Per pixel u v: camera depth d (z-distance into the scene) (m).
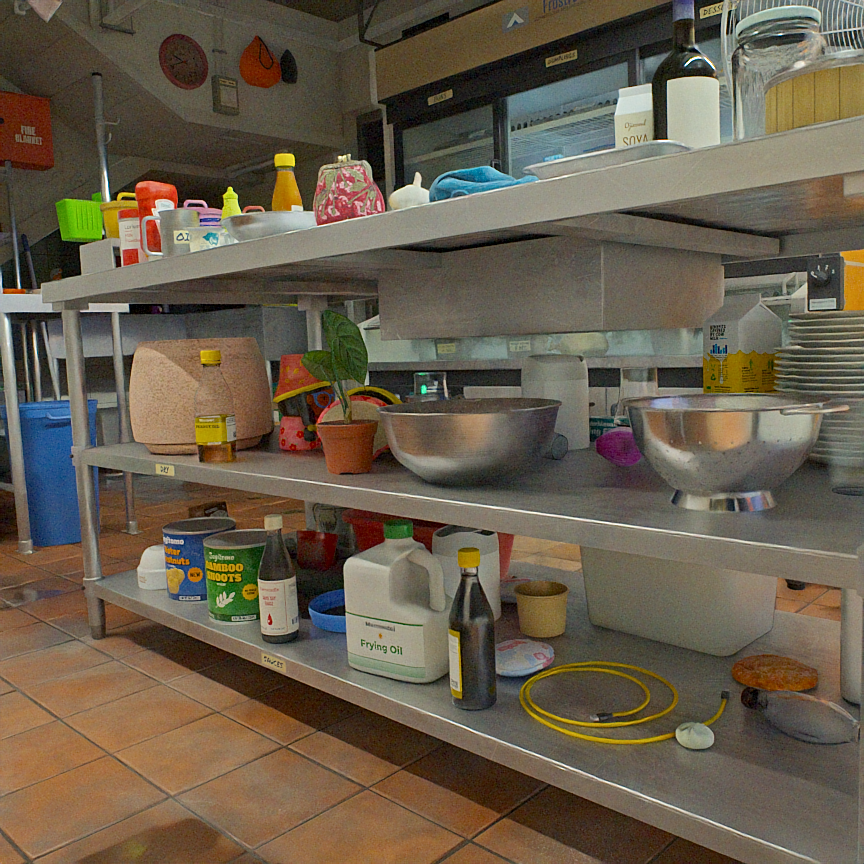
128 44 3.930
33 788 1.271
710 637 1.320
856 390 1.163
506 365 3.205
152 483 4.277
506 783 1.233
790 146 0.719
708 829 0.878
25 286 5.151
